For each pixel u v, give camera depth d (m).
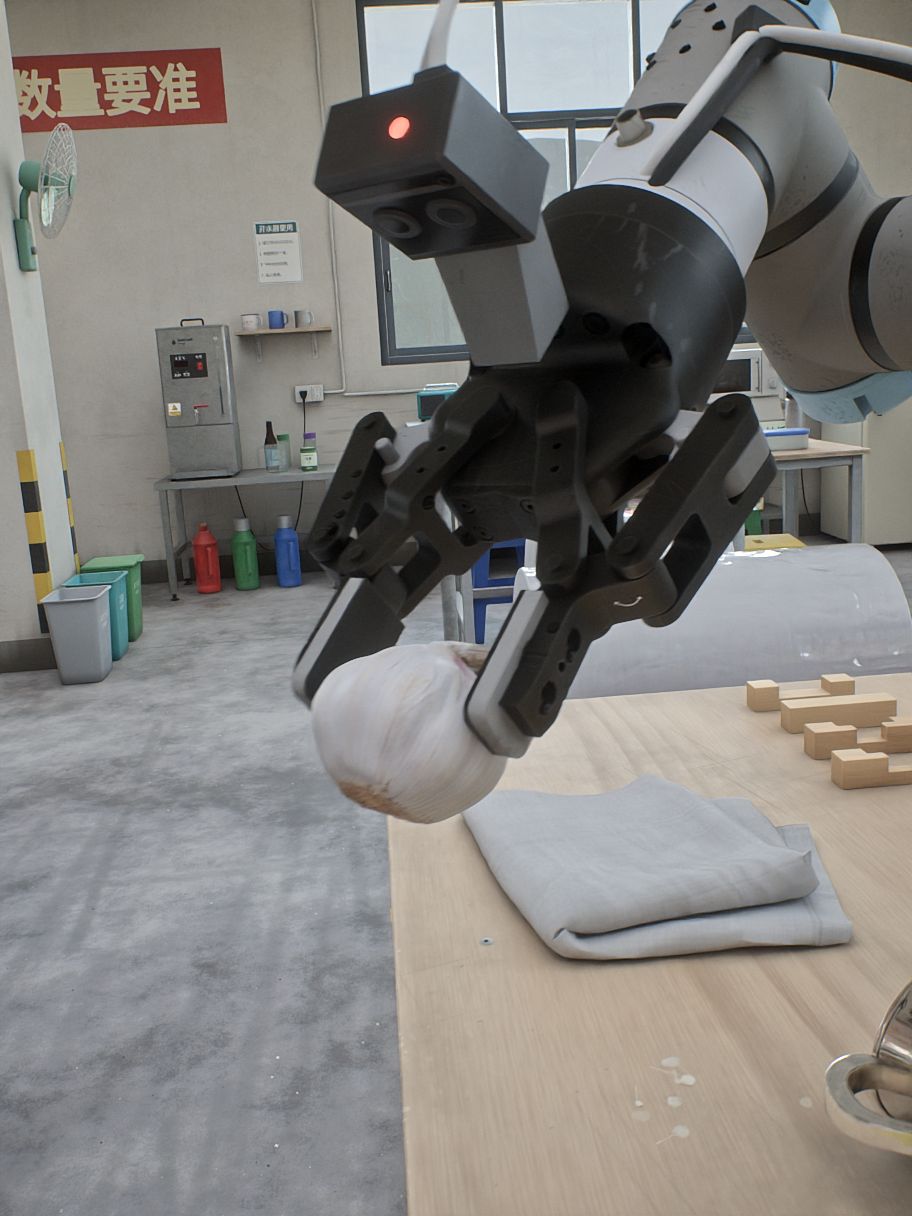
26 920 2.474
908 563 5.712
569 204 0.347
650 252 0.330
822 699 0.940
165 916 2.453
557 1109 0.484
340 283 6.199
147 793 3.188
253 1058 1.925
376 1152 1.677
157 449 6.307
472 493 0.327
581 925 0.600
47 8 5.818
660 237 0.333
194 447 5.934
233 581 6.366
